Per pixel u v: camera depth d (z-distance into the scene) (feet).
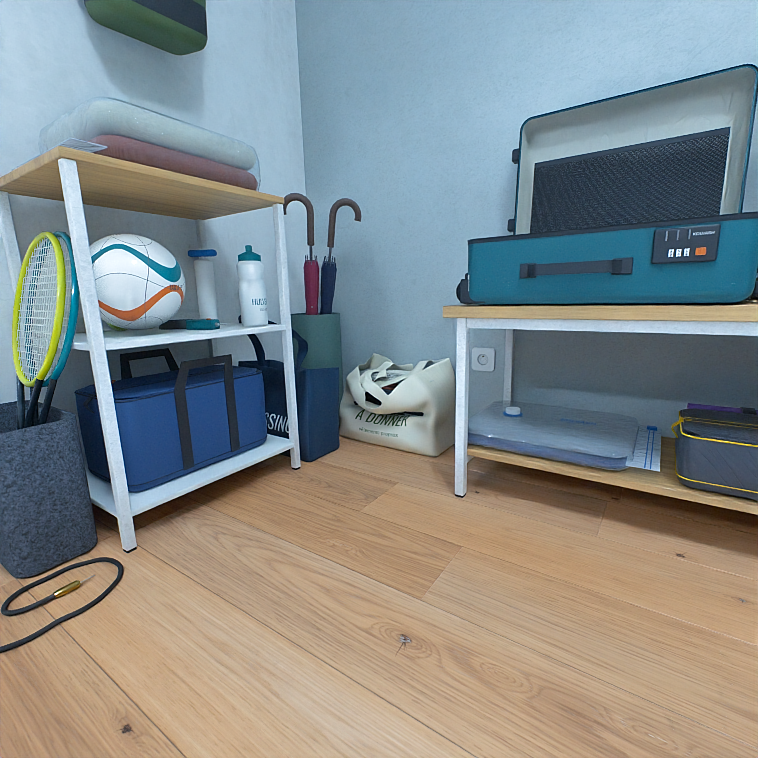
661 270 2.429
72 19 3.438
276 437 4.356
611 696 1.815
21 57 3.199
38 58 3.283
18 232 3.281
